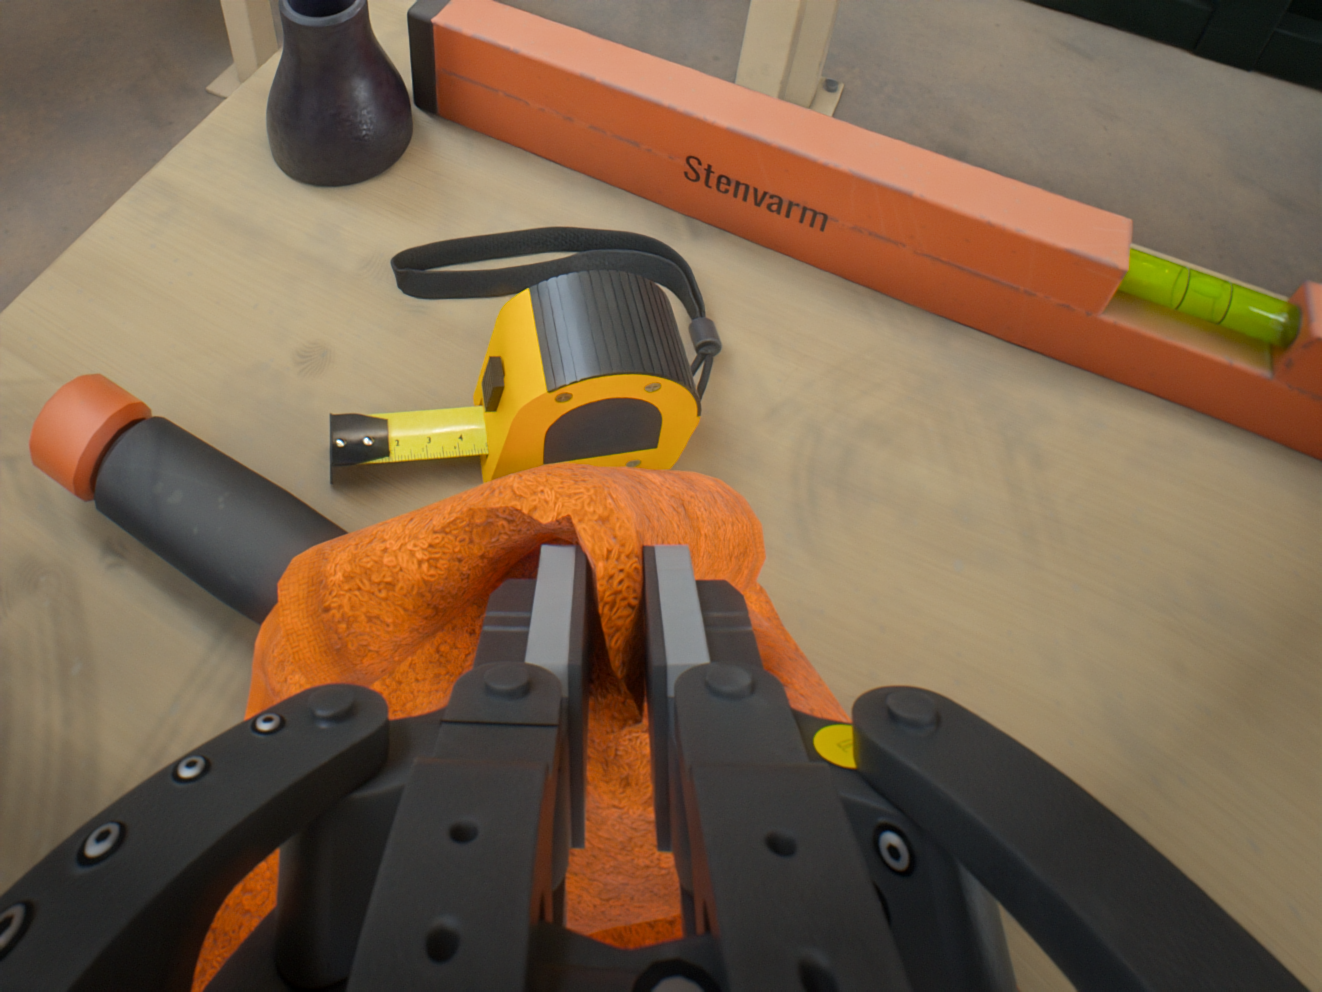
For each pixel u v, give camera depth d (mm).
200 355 350
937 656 277
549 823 88
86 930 79
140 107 1560
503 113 419
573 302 299
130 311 363
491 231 394
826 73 1650
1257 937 246
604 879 156
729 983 67
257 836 88
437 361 350
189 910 83
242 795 89
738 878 73
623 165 402
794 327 363
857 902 72
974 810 87
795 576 296
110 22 1714
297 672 238
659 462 318
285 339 356
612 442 305
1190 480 317
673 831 104
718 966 72
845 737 103
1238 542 302
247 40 1520
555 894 102
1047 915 82
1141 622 284
